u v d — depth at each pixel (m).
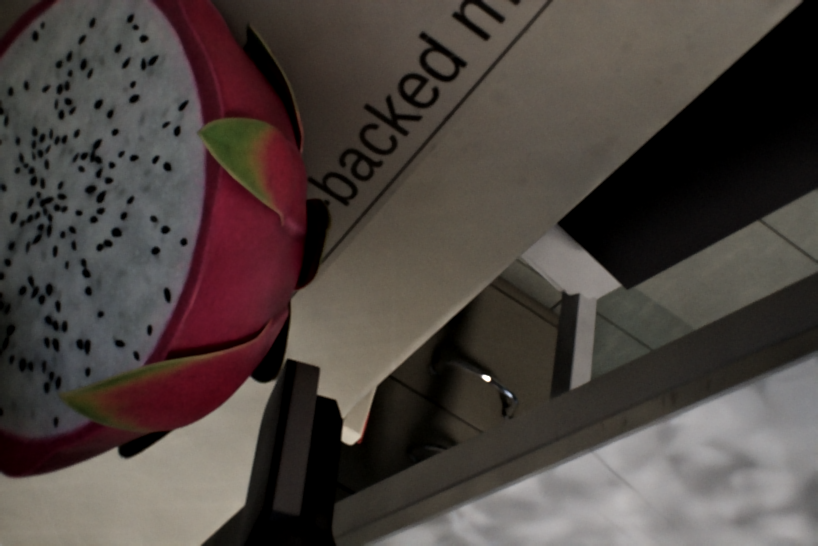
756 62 0.874
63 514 0.348
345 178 0.218
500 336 1.420
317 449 0.180
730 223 0.995
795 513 0.425
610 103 0.191
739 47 0.178
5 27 0.210
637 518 0.451
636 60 0.184
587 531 0.466
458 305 0.238
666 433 0.408
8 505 0.352
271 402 0.195
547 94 0.193
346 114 0.206
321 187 0.221
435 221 0.221
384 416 1.200
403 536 0.504
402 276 0.234
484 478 0.474
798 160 0.930
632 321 1.542
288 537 0.159
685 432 0.405
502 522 0.476
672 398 0.407
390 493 0.538
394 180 0.215
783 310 0.394
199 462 0.307
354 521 0.548
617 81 0.188
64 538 0.360
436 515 0.486
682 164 0.961
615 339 1.576
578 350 1.160
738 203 0.977
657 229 1.019
